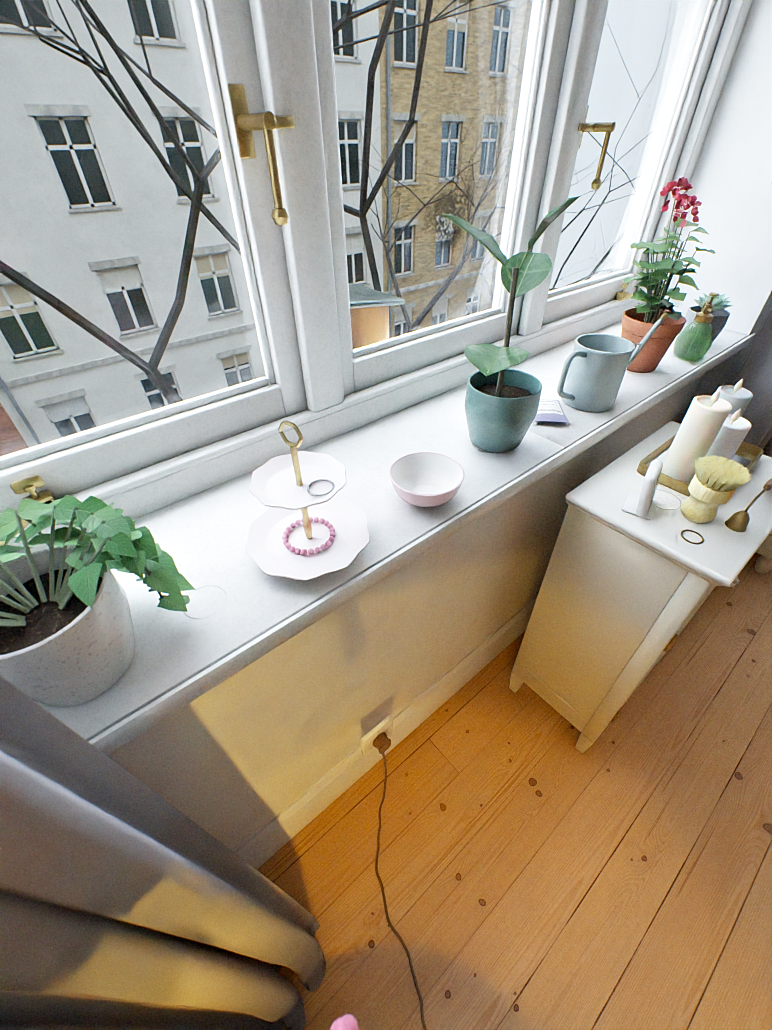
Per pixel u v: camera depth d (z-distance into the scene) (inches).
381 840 40.91
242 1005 23.34
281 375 28.79
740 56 41.05
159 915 14.09
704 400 30.54
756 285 47.39
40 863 9.26
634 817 42.09
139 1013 16.72
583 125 32.98
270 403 29.32
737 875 38.62
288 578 22.53
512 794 43.71
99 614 15.80
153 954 14.28
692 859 39.55
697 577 27.88
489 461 30.49
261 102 20.73
